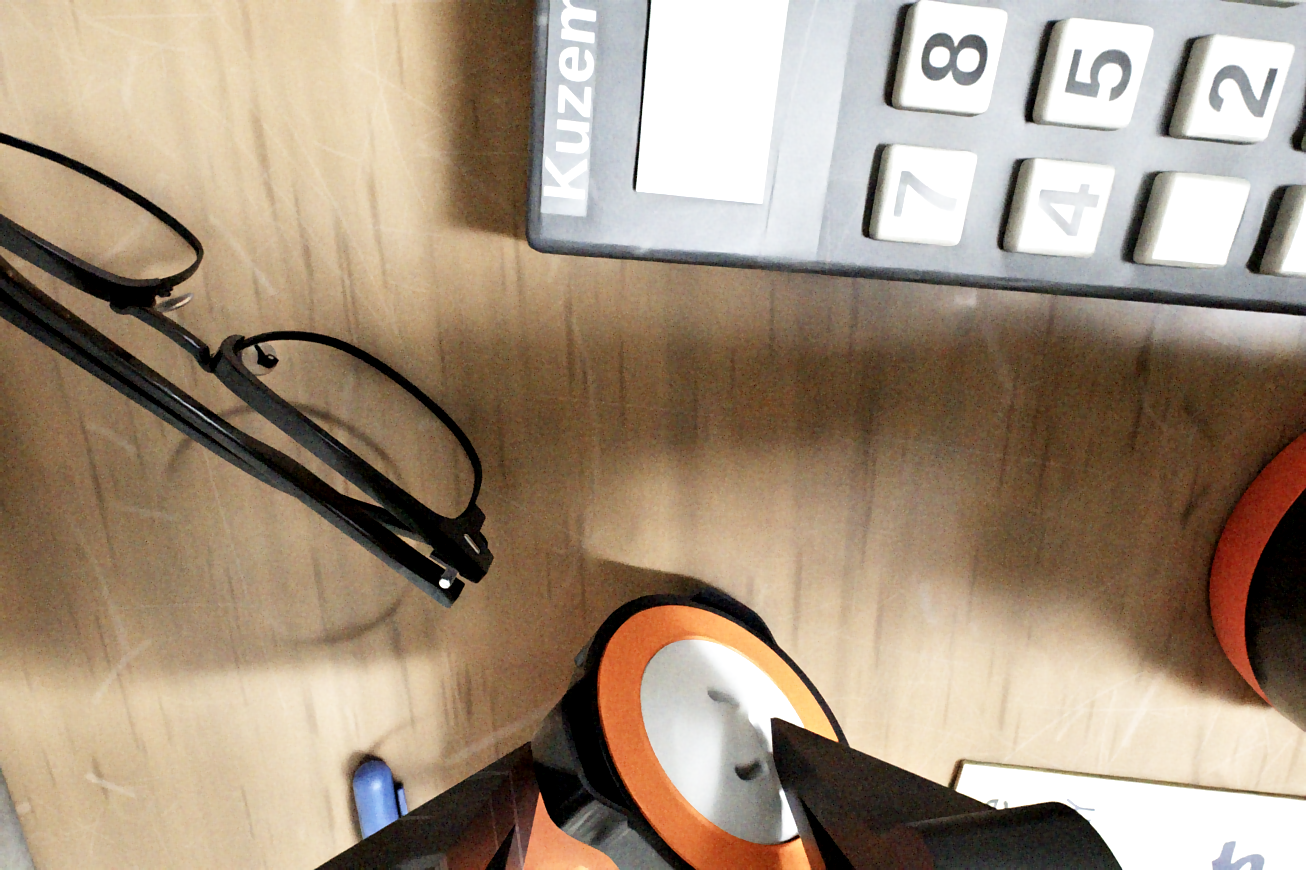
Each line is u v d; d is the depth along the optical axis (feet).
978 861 0.260
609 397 0.570
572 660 0.643
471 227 0.533
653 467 0.588
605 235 0.427
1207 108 0.434
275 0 0.490
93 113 0.512
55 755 0.679
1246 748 0.664
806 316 0.550
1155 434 0.575
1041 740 0.663
